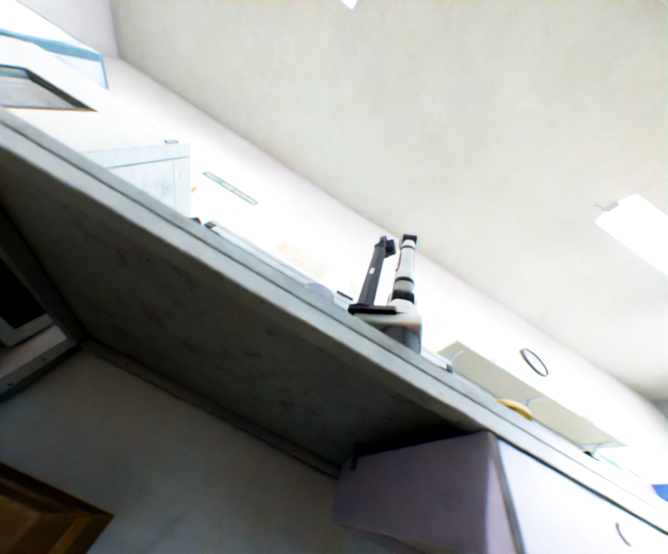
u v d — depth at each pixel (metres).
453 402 0.321
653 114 1.609
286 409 0.610
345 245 2.016
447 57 1.728
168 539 0.579
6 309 0.596
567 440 1.648
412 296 0.630
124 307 0.509
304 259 1.604
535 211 2.166
